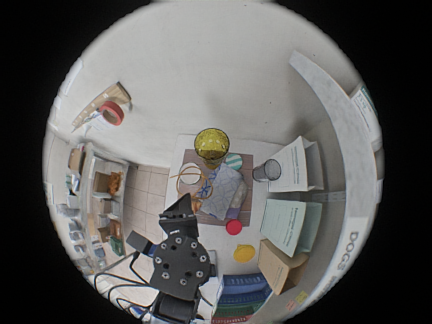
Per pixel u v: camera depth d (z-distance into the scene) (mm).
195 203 320
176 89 199
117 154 889
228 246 294
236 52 105
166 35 64
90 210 1014
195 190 351
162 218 154
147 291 607
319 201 182
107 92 135
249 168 368
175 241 85
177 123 344
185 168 346
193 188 353
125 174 1050
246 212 326
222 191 321
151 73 142
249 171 365
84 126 202
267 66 117
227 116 290
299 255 133
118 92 153
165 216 162
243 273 251
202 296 200
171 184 360
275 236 204
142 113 278
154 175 1283
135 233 124
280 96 177
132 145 584
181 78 168
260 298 140
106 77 96
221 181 341
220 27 58
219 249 292
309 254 137
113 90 139
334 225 100
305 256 114
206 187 344
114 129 361
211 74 159
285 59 87
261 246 272
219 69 146
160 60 116
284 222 194
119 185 1006
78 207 279
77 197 300
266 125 298
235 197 306
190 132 403
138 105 237
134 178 1273
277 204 255
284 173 251
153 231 1069
